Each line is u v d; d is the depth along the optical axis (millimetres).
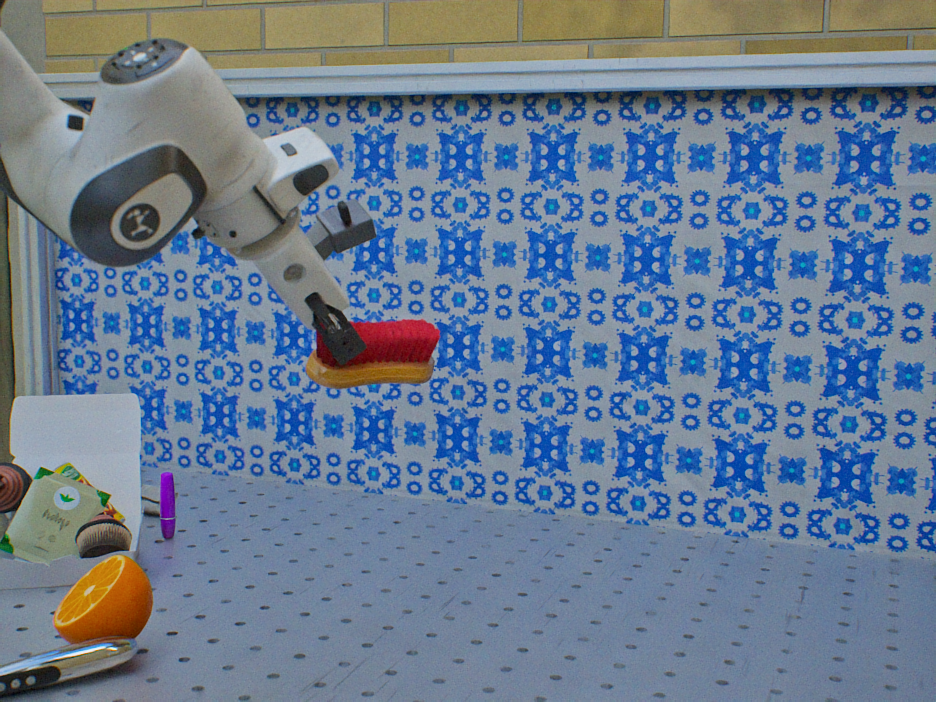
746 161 1508
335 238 1038
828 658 1165
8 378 2169
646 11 1675
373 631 1218
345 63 1850
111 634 1119
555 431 1650
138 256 894
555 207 1609
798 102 1476
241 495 1746
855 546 1519
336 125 1714
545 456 1660
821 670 1135
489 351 1671
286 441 1814
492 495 1698
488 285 1659
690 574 1415
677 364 1574
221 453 1861
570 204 1600
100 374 1928
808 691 1087
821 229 1485
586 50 1712
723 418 1561
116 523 1355
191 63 876
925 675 1127
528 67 1557
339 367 1135
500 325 1660
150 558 1445
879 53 1398
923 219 1440
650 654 1168
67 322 1939
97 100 874
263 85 1706
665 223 1556
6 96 895
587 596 1333
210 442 1866
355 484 1779
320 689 1076
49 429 1482
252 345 1814
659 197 1555
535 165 1612
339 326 1040
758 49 1627
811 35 1601
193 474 1868
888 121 1440
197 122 885
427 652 1165
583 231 1599
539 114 1600
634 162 1561
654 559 1470
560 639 1204
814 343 1506
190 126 884
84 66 2023
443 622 1246
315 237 1049
